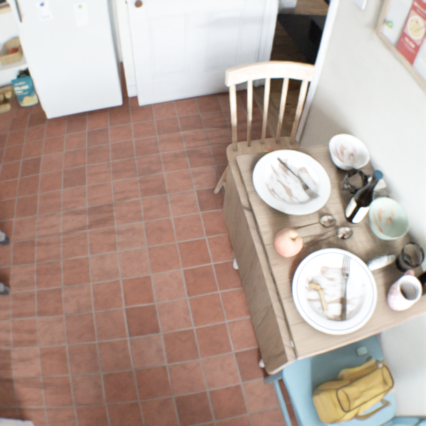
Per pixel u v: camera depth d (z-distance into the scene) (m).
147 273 1.796
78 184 2.096
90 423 1.351
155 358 1.553
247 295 1.291
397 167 1.111
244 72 1.388
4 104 2.409
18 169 2.157
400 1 0.854
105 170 2.157
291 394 1.072
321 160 1.249
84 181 2.109
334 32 1.314
